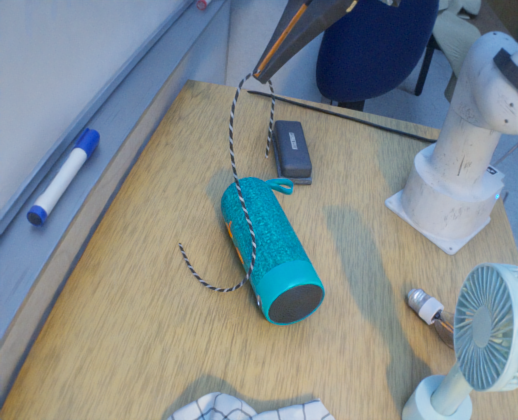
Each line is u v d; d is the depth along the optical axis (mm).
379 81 1403
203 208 674
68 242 589
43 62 419
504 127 485
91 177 471
